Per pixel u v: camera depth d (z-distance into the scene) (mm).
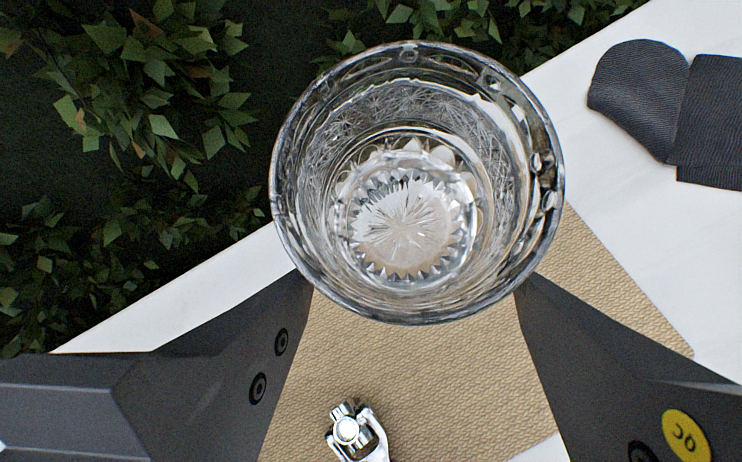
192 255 956
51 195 580
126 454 60
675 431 57
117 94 392
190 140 622
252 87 590
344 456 311
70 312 878
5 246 625
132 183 601
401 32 643
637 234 343
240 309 95
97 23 410
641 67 384
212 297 410
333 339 369
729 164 341
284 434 352
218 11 437
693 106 360
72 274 641
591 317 84
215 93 525
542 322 98
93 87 402
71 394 53
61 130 497
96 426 57
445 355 344
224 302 406
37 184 551
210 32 481
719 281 320
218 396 78
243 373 87
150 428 60
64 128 497
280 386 106
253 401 92
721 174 340
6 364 58
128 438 57
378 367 353
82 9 395
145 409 58
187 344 81
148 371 59
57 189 576
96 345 423
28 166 520
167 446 64
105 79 396
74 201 613
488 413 324
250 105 620
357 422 307
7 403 57
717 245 328
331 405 352
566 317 86
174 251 897
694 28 388
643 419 63
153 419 60
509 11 730
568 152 377
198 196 705
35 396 55
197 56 474
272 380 101
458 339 346
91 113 375
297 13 517
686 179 345
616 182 359
